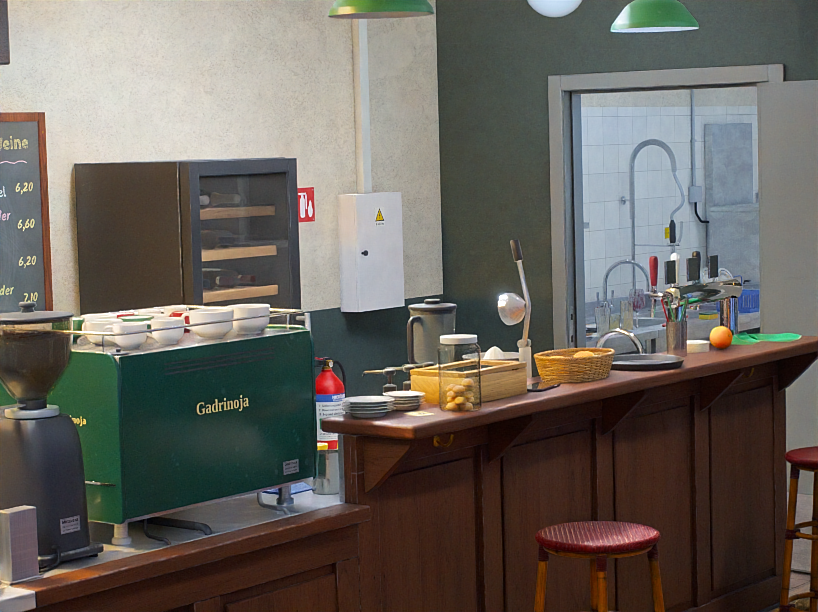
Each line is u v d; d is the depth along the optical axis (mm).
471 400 5416
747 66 8457
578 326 9167
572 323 9153
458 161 9436
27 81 7471
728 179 11614
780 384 7151
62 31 7601
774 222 8348
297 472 5256
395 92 9222
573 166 9101
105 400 4760
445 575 5620
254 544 4903
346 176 8959
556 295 9141
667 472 6574
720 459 6854
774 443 7151
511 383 5677
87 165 7566
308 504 5297
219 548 4805
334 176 8893
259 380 5129
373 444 5278
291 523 5038
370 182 9029
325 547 5190
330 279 8891
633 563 6420
